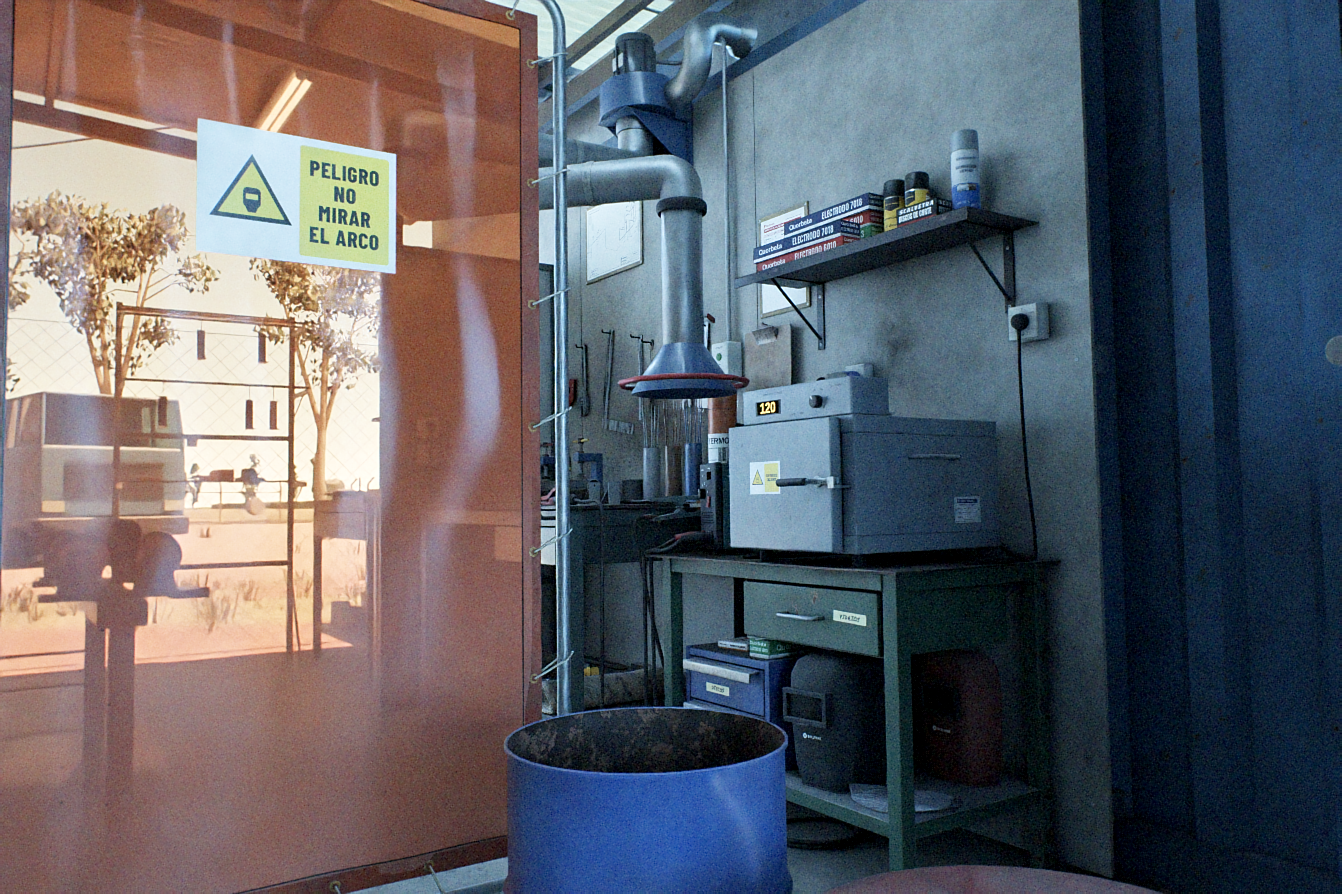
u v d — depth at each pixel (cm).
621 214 400.3
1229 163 216.9
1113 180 239.6
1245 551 212.4
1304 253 201.7
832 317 297.6
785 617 228.8
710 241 350.2
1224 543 213.3
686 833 99.3
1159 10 227.9
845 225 266.8
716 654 263.0
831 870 234.4
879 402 220.0
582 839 100.0
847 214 279.0
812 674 232.2
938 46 265.6
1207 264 216.9
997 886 85.2
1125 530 235.2
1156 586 228.6
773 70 323.1
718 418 317.6
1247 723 210.6
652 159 288.6
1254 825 209.3
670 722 129.9
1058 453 232.8
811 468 219.6
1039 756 229.3
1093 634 224.4
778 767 108.5
